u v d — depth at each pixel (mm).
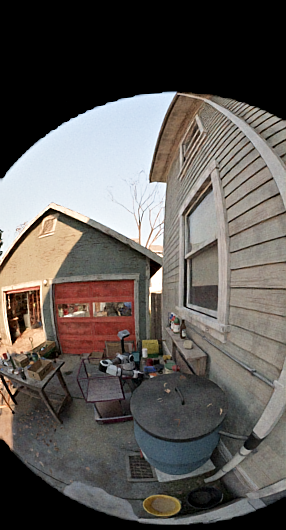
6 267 1830
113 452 833
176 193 1940
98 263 3018
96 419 1202
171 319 1718
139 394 645
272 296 513
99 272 3054
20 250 2022
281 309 462
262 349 562
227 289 824
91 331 3288
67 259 2735
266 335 541
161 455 402
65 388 1437
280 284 459
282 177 210
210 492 317
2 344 1944
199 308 1427
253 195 488
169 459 392
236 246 722
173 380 794
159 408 544
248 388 615
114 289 3341
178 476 475
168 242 2633
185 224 1638
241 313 733
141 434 465
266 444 351
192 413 512
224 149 508
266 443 349
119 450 891
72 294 3018
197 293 2170
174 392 671
